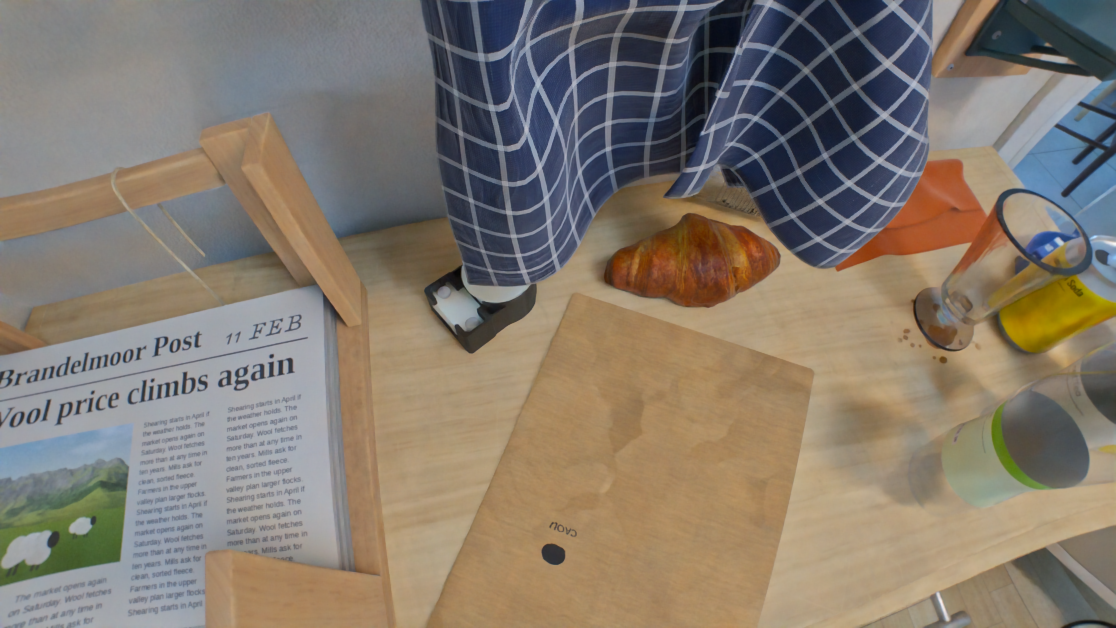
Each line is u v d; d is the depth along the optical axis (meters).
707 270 0.414
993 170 0.536
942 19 0.402
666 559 0.344
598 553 0.347
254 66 0.331
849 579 0.331
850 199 0.284
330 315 0.402
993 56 0.401
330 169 0.431
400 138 0.422
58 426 0.337
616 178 0.330
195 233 0.450
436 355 0.423
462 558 0.344
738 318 0.438
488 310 0.413
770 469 0.373
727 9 0.232
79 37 0.275
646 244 0.436
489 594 0.333
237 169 0.295
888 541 0.343
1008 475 0.268
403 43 0.348
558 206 0.276
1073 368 0.295
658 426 0.392
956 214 0.498
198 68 0.318
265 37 0.315
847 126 0.254
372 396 0.405
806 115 0.274
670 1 0.193
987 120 0.540
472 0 0.168
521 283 0.331
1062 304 0.354
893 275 0.459
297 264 0.385
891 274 0.460
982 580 0.926
